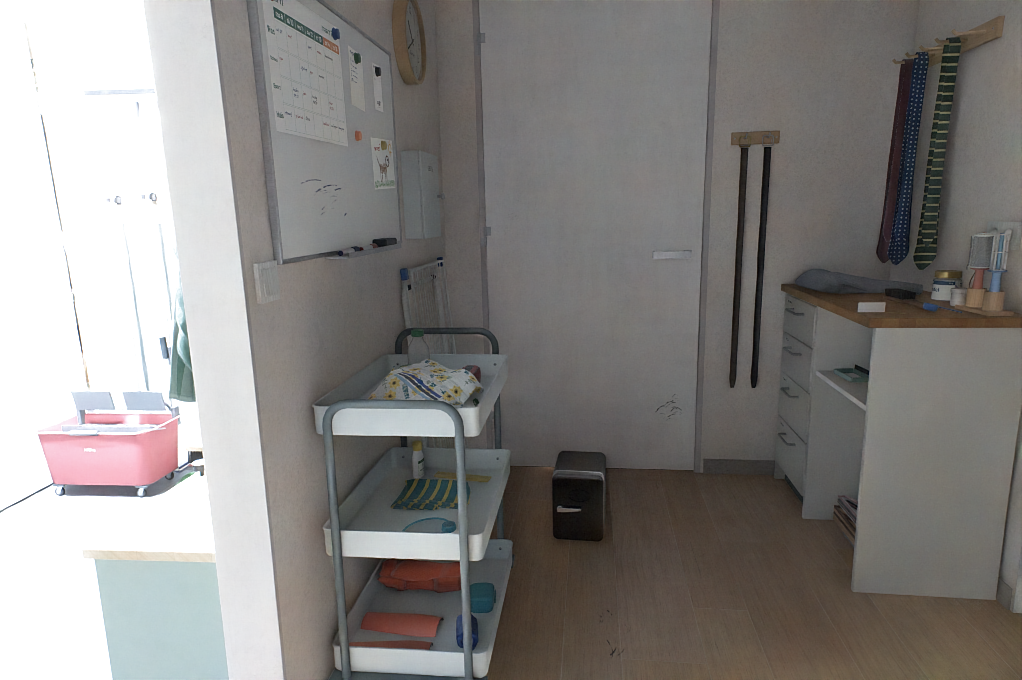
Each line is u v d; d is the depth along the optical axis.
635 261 2.859
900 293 2.165
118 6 2.880
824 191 2.718
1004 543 2.012
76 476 2.884
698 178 2.761
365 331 1.902
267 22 1.307
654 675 1.729
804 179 2.717
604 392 2.996
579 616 1.979
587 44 2.702
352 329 1.799
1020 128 1.945
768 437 2.955
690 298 2.866
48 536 2.571
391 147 2.102
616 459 3.056
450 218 2.909
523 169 2.831
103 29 2.908
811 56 2.622
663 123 2.731
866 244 2.743
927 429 1.955
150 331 3.181
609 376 2.978
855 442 2.482
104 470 2.861
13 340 2.850
